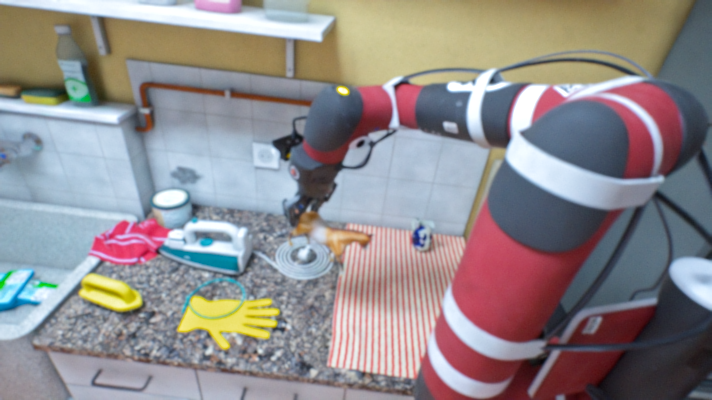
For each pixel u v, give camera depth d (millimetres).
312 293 1057
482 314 375
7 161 1074
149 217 1269
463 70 567
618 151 278
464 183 1229
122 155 1158
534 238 315
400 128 679
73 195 1255
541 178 301
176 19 793
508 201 328
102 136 1127
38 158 1186
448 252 1267
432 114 589
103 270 1053
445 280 1152
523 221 318
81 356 903
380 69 1064
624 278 1031
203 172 1278
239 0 868
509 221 328
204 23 793
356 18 998
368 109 624
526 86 487
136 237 1110
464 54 1027
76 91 1077
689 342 374
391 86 650
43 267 1380
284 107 1134
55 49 1099
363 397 912
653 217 956
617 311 393
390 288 1101
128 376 936
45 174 1217
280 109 1138
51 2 792
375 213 1318
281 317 978
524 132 331
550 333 379
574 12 955
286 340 922
